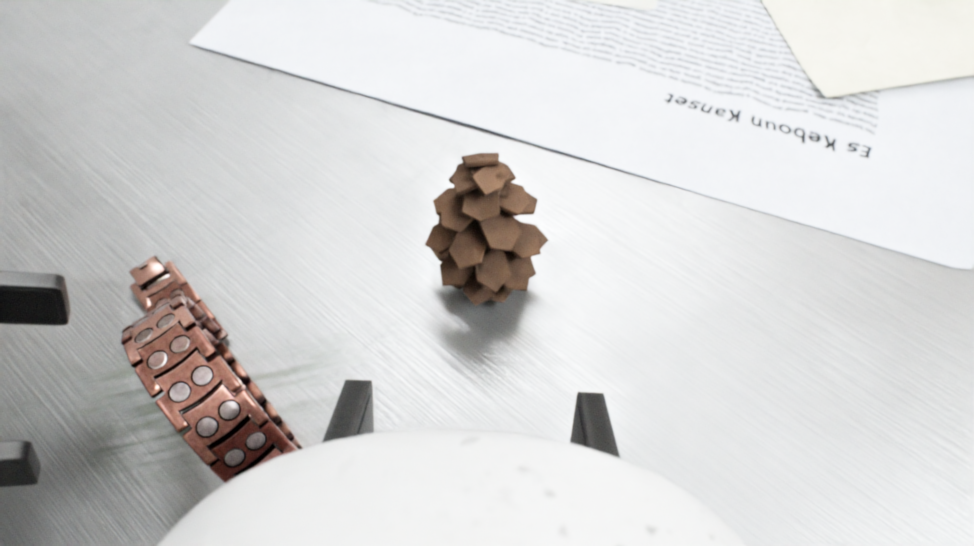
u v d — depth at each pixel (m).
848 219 0.214
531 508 0.056
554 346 0.192
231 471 0.133
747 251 0.209
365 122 0.243
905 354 0.189
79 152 0.238
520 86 0.249
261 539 0.054
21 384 0.190
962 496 0.167
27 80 0.259
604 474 0.063
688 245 0.211
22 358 0.194
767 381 0.185
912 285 0.201
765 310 0.197
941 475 0.170
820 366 0.187
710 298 0.200
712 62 0.255
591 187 0.224
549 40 0.263
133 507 0.170
